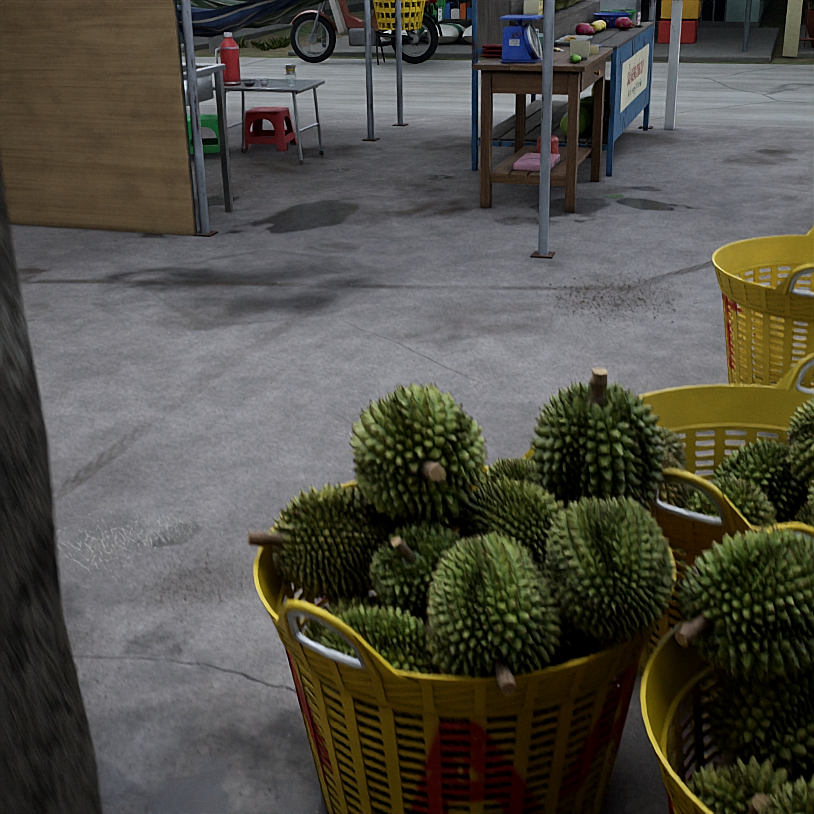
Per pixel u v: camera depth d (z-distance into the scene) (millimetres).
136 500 3274
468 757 1781
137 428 3747
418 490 1909
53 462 3520
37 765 649
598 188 6956
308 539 1961
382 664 1675
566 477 1972
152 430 3730
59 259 5700
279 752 2262
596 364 4202
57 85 6003
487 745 1770
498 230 6058
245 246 5860
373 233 6053
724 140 8366
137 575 2893
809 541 1734
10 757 625
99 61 5880
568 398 2018
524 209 6488
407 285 5169
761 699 1699
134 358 4360
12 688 622
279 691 2442
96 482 3386
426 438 1893
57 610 658
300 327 4658
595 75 6552
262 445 3604
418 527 1927
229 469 3449
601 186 7007
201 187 5997
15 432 599
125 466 3483
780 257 3941
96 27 5816
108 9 5760
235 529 3104
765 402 2680
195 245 5898
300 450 3564
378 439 1909
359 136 8843
